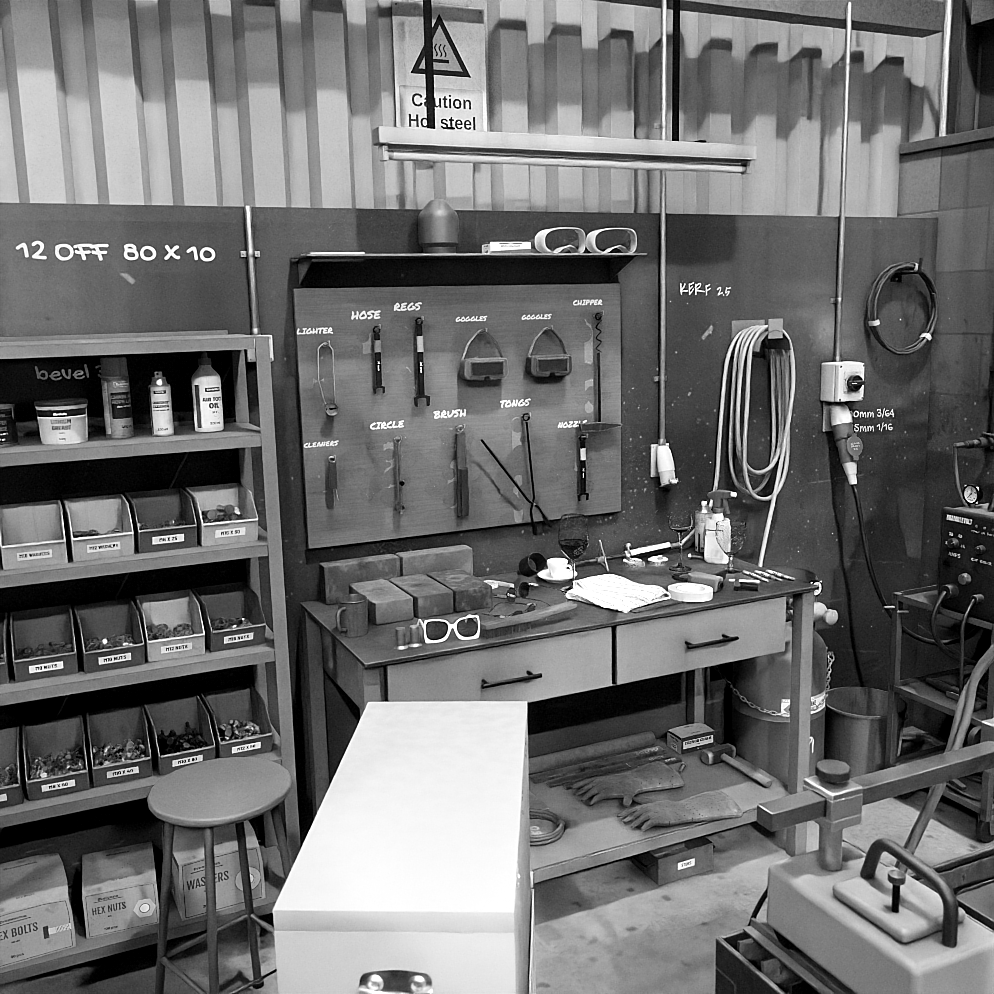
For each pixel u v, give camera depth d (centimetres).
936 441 401.3
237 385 286.3
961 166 379.1
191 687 297.6
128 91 285.8
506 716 164.5
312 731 309.5
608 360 336.6
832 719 379.5
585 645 280.4
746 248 355.8
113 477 280.0
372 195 323.1
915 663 421.5
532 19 336.5
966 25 375.1
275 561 267.5
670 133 359.7
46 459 241.2
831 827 144.3
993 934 132.7
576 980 271.7
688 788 331.7
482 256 302.1
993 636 318.2
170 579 290.5
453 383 314.9
